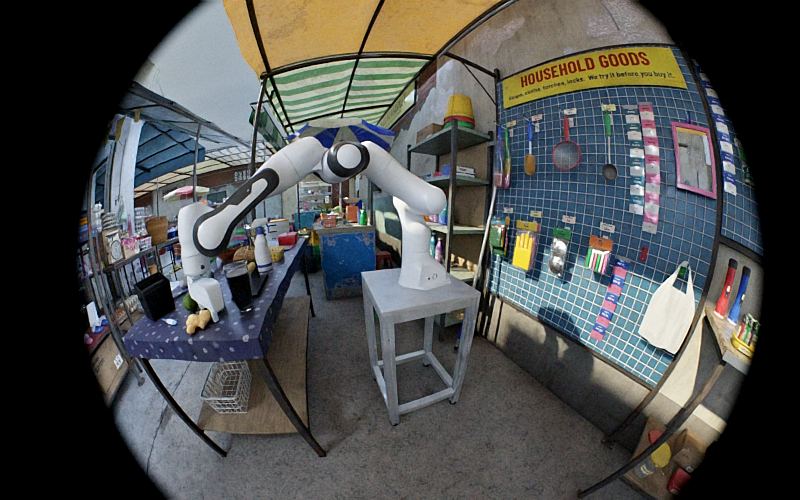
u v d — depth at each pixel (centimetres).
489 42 90.9
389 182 61.4
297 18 47.4
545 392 98.0
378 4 60.4
